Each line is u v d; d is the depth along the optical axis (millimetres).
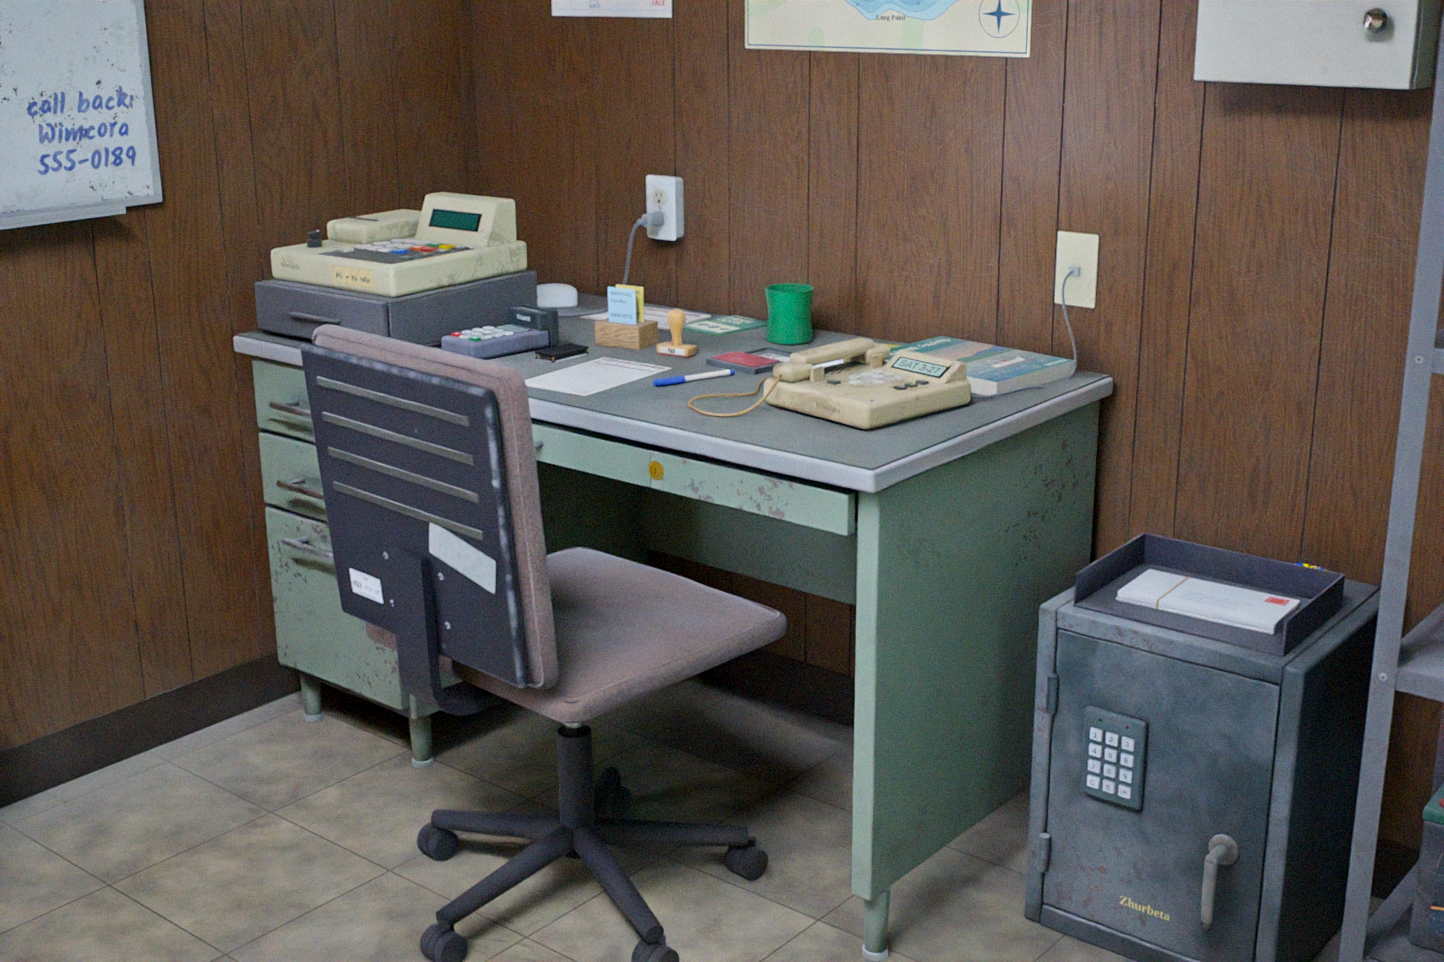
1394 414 2381
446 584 2198
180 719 3116
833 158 2891
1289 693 2156
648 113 3131
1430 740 2454
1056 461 2557
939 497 2307
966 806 2529
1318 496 2479
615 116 3185
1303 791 2222
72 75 2724
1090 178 2596
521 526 2094
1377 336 2371
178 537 3051
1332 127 2345
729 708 3234
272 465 3007
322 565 2979
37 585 2847
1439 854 2158
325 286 2867
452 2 3319
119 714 3012
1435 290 1938
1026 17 2602
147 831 2784
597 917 2526
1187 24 2443
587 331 2971
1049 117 2617
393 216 3048
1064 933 2469
